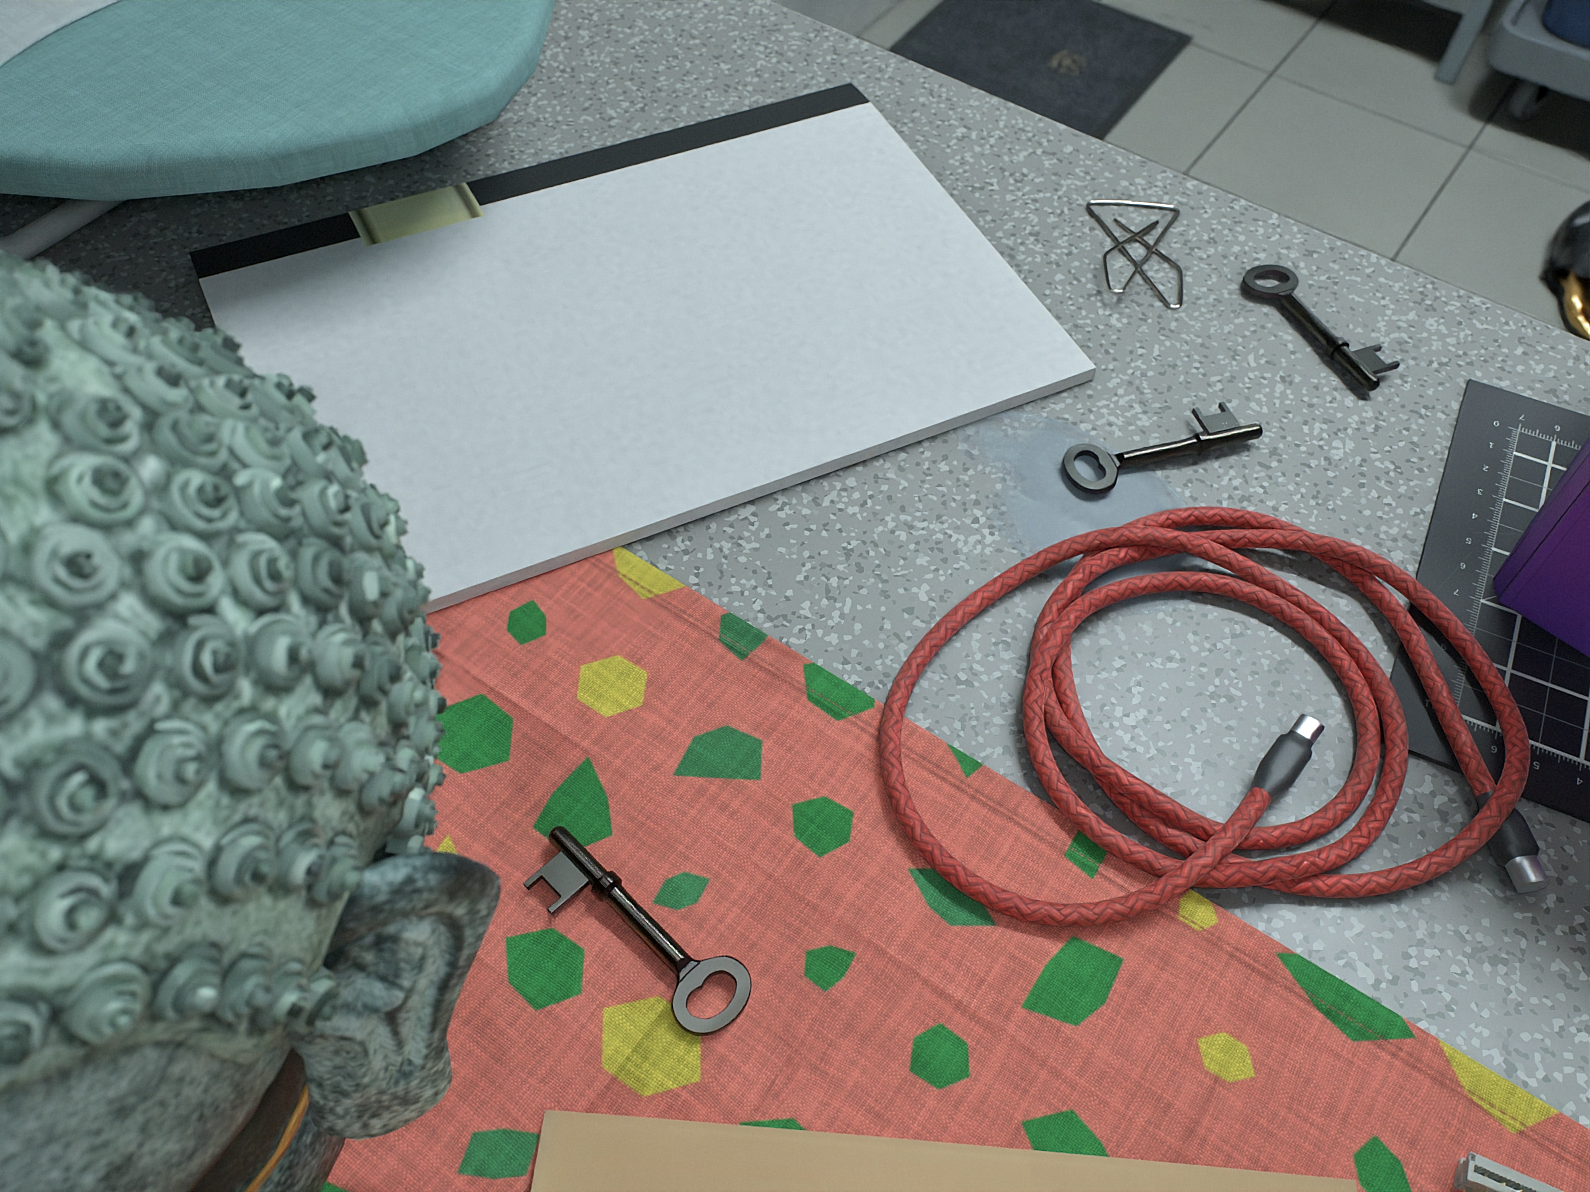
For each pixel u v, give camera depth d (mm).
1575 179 2108
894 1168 351
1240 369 536
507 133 609
